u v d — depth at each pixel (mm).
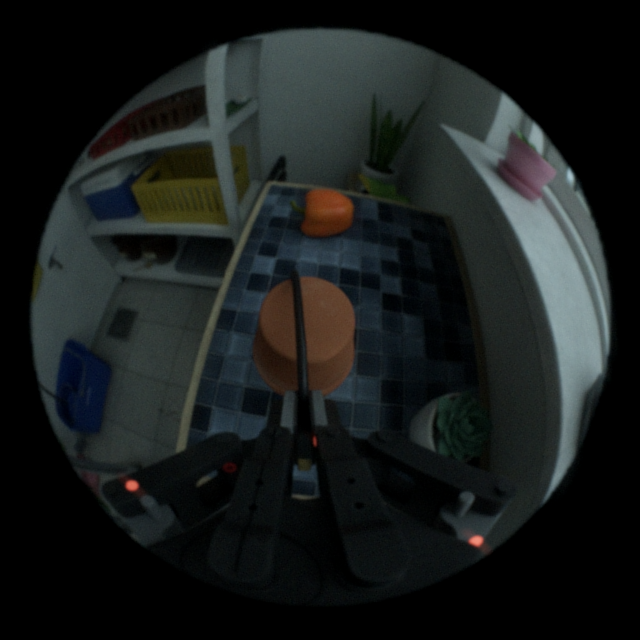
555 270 164
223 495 69
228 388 282
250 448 81
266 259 377
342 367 180
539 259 164
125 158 622
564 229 219
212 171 888
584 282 175
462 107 374
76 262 814
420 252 422
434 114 547
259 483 55
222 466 72
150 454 847
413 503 63
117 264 1157
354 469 60
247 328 321
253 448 81
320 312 159
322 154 875
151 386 998
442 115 494
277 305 158
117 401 926
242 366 297
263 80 575
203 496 67
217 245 1201
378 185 678
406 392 302
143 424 906
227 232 838
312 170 951
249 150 870
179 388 1018
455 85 362
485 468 256
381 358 321
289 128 775
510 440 237
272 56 469
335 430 85
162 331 1133
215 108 417
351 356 209
